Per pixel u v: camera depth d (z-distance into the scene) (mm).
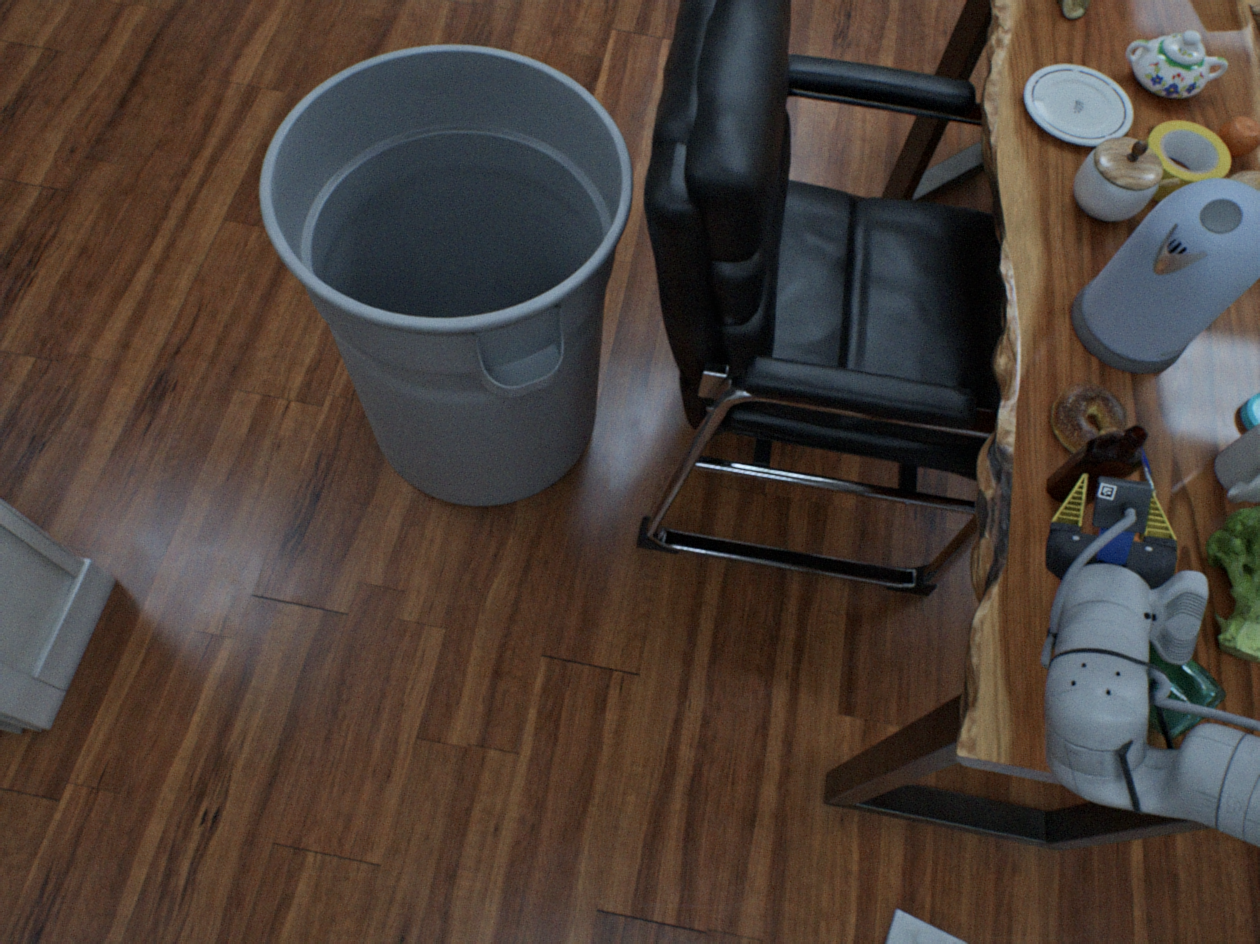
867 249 1628
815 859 1678
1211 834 1736
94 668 1750
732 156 1098
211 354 2051
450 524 1913
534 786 1705
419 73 1531
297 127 1437
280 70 2422
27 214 2183
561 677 1792
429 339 1337
